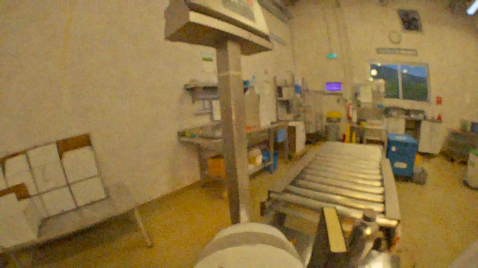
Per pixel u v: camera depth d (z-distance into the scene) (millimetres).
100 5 1066
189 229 1536
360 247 282
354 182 709
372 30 2803
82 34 1044
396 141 1695
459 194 827
